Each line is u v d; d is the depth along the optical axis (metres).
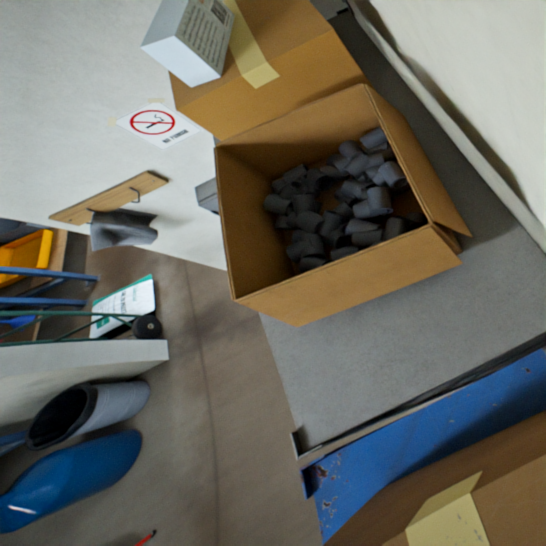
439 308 0.549
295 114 0.614
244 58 0.656
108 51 0.846
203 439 2.013
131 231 1.201
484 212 0.630
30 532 1.924
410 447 0.444
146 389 2.190
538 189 0.472
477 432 0.445
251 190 0.628
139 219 1.281
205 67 0.611
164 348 2.333
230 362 2.247
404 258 0.484
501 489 0.243
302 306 0.483
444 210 0.529
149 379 2.250
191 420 2.078
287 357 0.531
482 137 0.592
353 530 0.307
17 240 2.754
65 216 1.114
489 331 0.520
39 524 1.934
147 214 1.294
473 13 0.277
